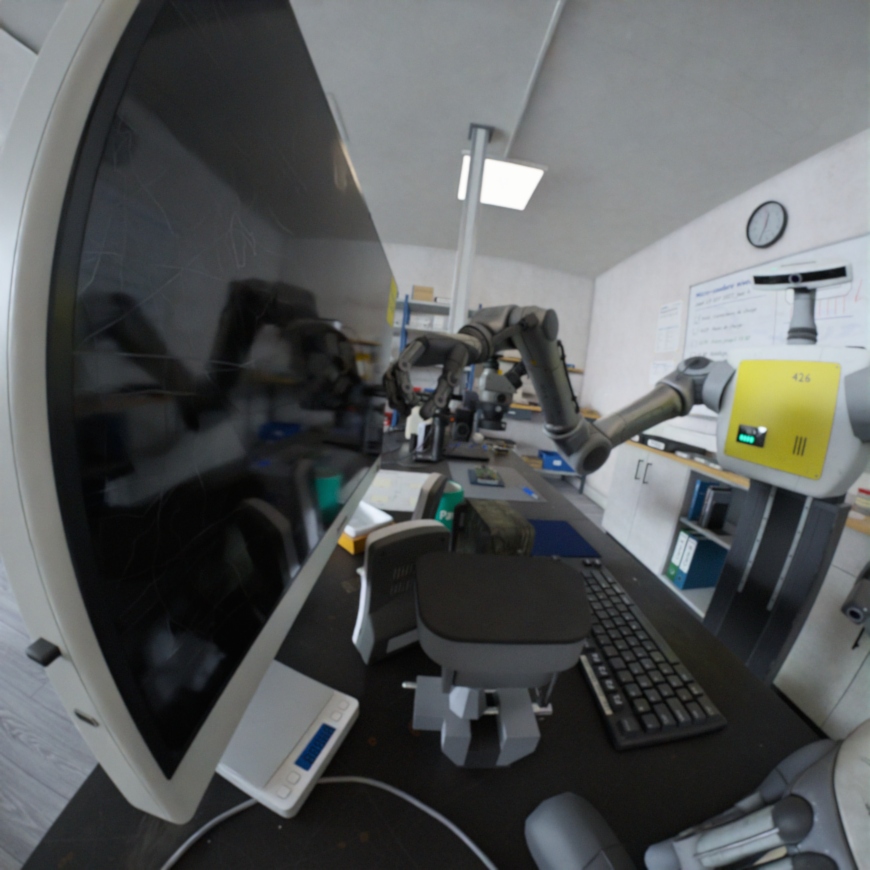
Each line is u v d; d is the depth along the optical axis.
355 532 0.485
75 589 0.050
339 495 0.307
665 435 2.259
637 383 2.751
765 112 0.858
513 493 0.912
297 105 0.109
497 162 1.808
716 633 0.688
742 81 0.766
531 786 0.184
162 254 0.068
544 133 1.498
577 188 1.982
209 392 0.101
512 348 0.506
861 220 0.791
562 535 0.659
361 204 0.243
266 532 0.156
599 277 3.562
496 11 0.787
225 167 0.081
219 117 0.070
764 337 1.439
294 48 0.089
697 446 1.875
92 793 0.099
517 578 0.225
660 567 1.693
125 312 0.060
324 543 0.270
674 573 1.601
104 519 0.059
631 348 2.872
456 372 0.412
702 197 1.671
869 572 0.143
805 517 0.522
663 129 1.228
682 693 0.248
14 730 0.352
